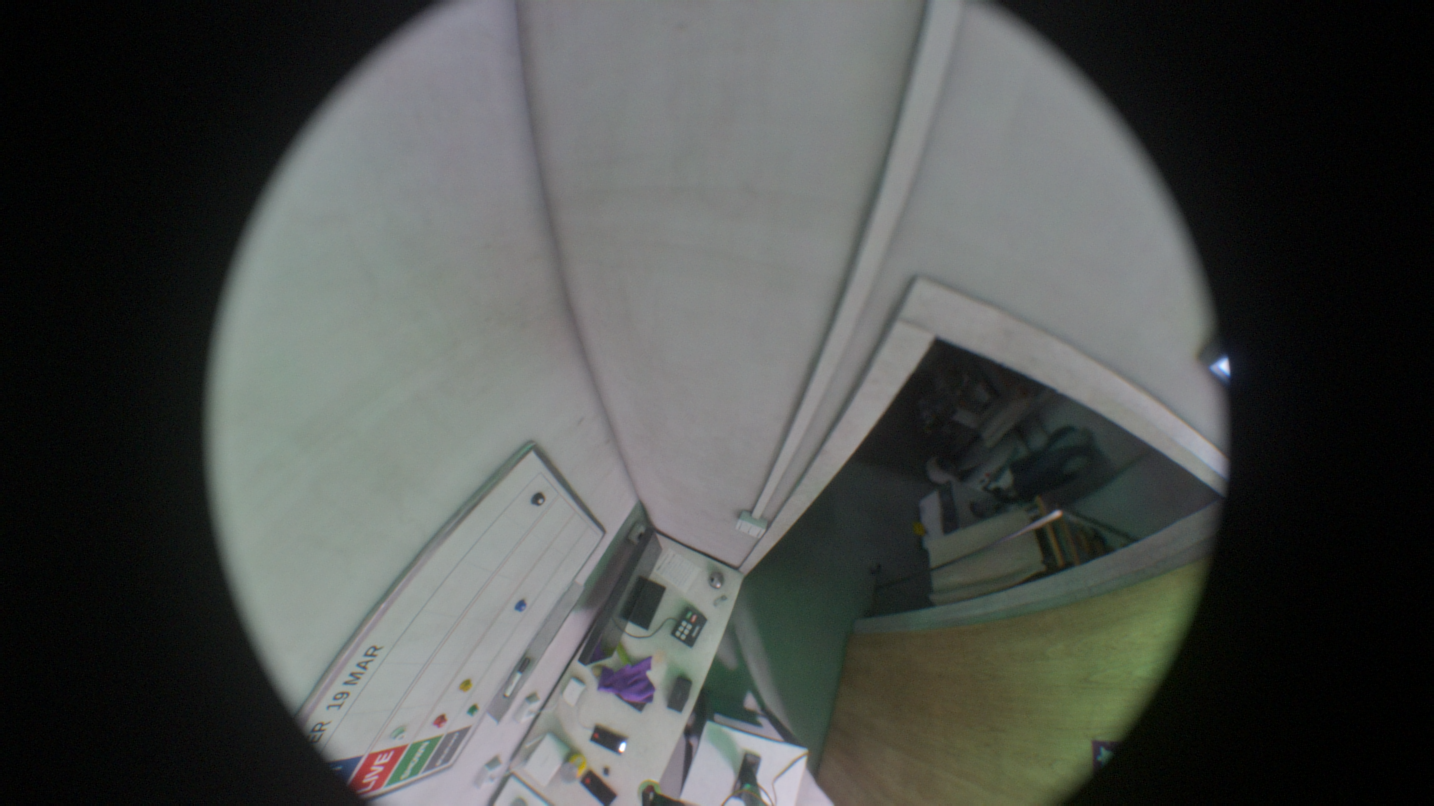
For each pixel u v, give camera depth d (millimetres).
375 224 147
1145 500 646
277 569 109
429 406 280
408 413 254
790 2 95
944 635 834
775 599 1763
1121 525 750
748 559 1055
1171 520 480
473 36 108
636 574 905
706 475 704
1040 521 703
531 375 437
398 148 128
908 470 2678
